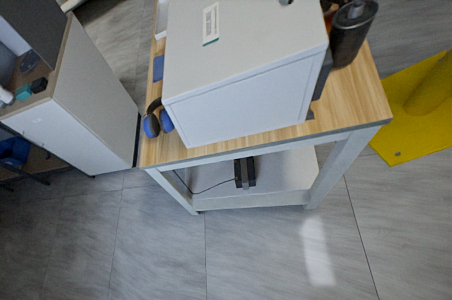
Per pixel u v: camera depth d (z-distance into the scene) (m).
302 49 0.419
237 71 0.471
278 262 1.168
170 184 0.976
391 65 1.253
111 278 1.605
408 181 1.057
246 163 1.124
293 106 0.544
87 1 3.430
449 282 0.906
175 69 0.563
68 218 2.045
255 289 1.173
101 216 1.862
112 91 1.619
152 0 2.617
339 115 0.567
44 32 1.123
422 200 1.016
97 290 1.626
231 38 0.510
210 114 0.582
